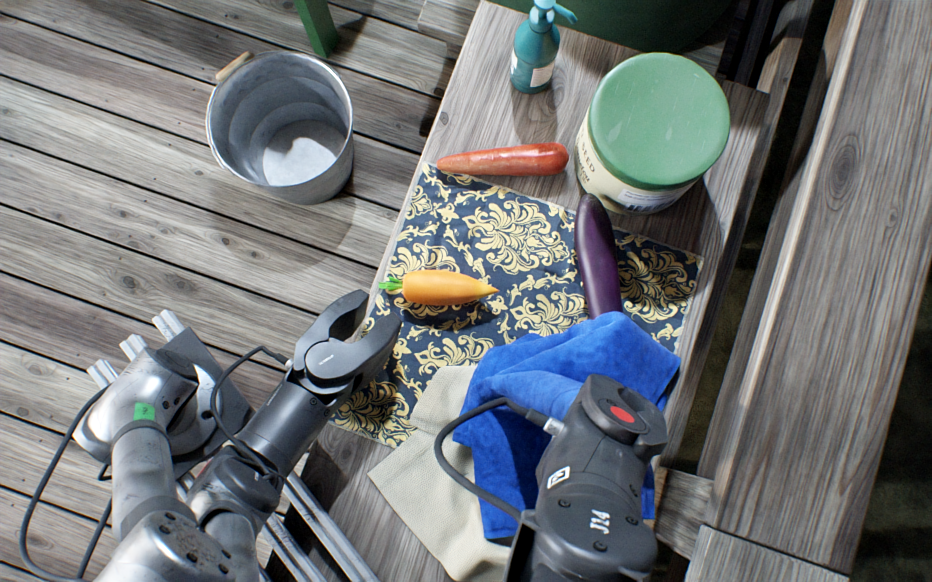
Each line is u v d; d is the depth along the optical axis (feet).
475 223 3.043
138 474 1.834
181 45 5.968
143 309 5.631
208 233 5.728
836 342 2.445
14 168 5.796
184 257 5.697
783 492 2.368
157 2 6.025
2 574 5.323
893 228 2.507
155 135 5.847
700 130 2.668
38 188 5.773
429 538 2.839
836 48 3.324
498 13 3.193
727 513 2.356
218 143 4.988
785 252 2.554
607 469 1.514
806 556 2.337
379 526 2.856
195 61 5.947
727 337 5.677
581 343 2.781
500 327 2.977
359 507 2.866
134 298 5.644
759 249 5.788
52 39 5.967
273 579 2.822
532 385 2.505
